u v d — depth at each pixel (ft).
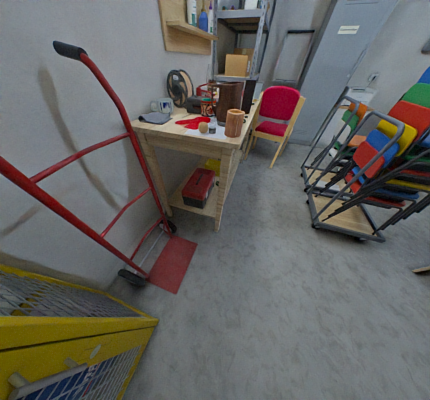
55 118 1.554
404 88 6.724
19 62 1.241
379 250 3.873
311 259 3.649
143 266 3.425
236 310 2.866
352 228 3.895
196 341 2.537
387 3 4.757
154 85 2.765
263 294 3.074
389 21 5.684
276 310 2.882
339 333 2.659
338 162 4.540
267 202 5.088
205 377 2.252
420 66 6.163
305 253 3.760
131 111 2.433
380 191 3.009
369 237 3.648
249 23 5.135
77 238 2.136
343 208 3.508
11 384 0.697
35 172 1.519
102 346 1.294
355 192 3.353
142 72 2.434
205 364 2.348
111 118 2.139
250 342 2.545
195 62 3.948
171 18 2.648
